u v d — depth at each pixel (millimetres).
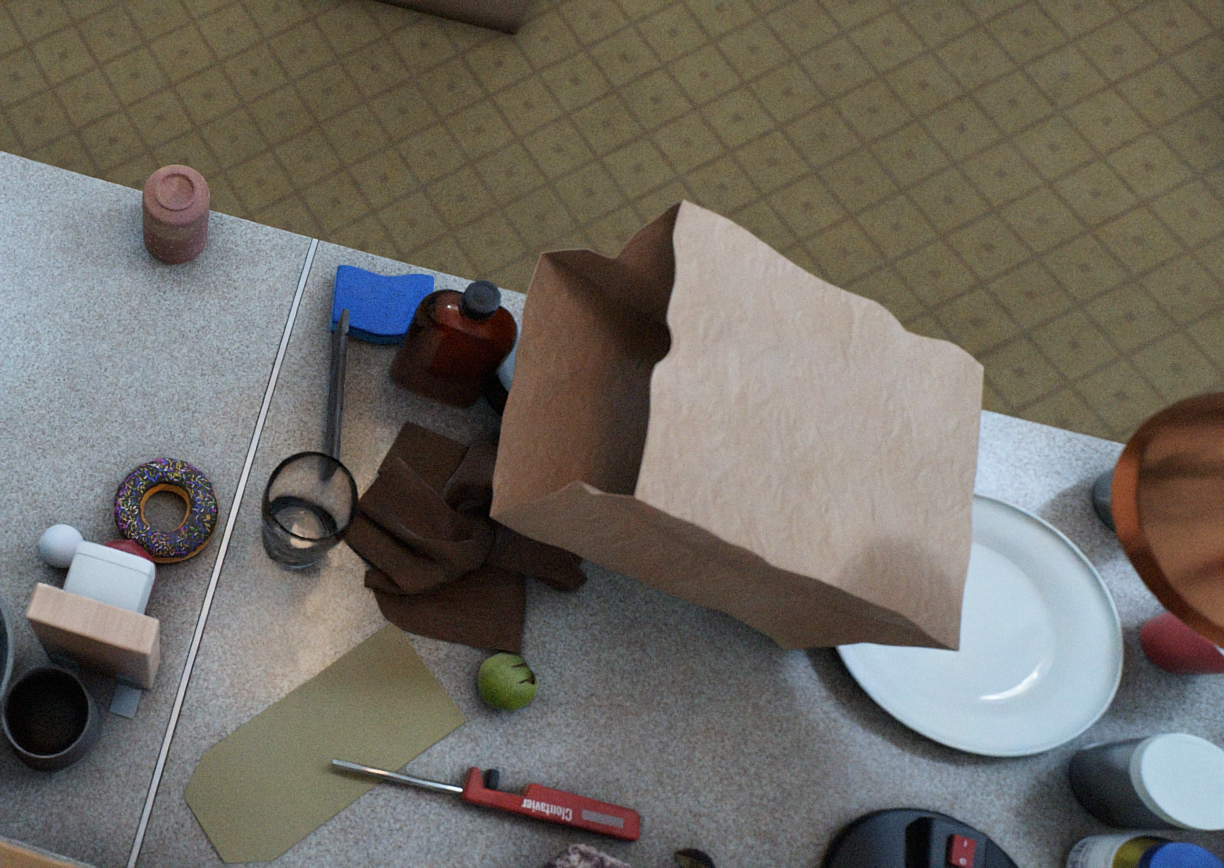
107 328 1357
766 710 1233
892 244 2316
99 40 2461
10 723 1187
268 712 1230
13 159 1420
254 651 1249
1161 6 2454
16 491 1301
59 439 1318
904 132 2384
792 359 1091
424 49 2450
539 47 2449
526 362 1173
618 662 1246
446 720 1227
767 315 1079
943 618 1107
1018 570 1266
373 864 1189
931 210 2336
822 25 2454
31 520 1291
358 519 1287
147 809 1204
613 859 1135
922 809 1193
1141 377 2237
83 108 2415
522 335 1177
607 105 2409
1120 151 2366
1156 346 2254
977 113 2393
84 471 1307
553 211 2343
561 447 1165
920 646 1141
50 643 1142
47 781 1212
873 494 1102
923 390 1152
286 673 1243
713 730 1227
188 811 1204
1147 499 909
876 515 1097
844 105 2402
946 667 1238
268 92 2424
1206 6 2452
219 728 1227
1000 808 1208
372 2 2483
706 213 1071
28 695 1215
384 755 1217
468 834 1197
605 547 1125
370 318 1330
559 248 2320
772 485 1048
